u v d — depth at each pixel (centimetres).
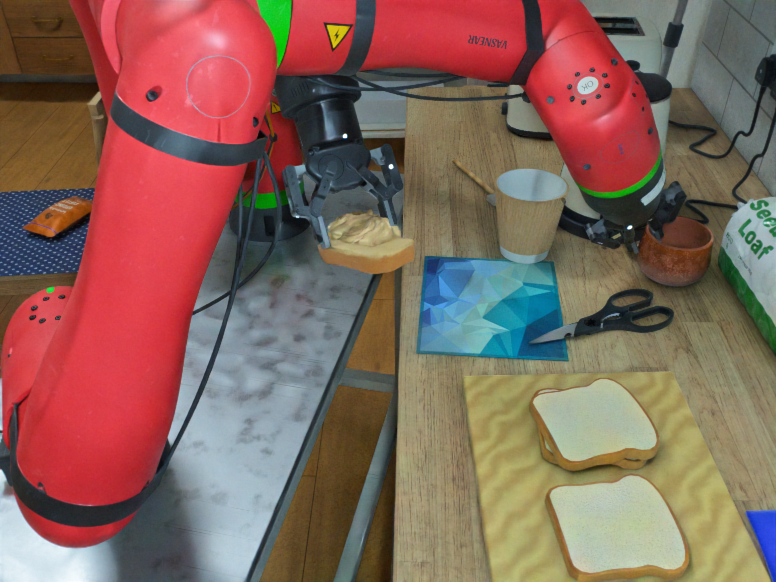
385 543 176.3
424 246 112.7
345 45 70.6
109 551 85.3
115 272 56.0
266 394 105.1
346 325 117.0
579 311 100.1
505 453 78.4
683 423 81.7
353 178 90.4
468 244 113.1
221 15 48.2
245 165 56.1
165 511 89.5
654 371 90.8
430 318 98.9
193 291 60.1
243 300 122.2
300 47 68.6
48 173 322.6
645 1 196.1
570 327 96.4
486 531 71.0
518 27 77.9
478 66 79.4
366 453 198.1
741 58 136.1
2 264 188.8
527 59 79.0
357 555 150.4
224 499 90.9
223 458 96.0
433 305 101.1
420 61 77.2
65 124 362.1
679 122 147.1
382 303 249.2
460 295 102.8
